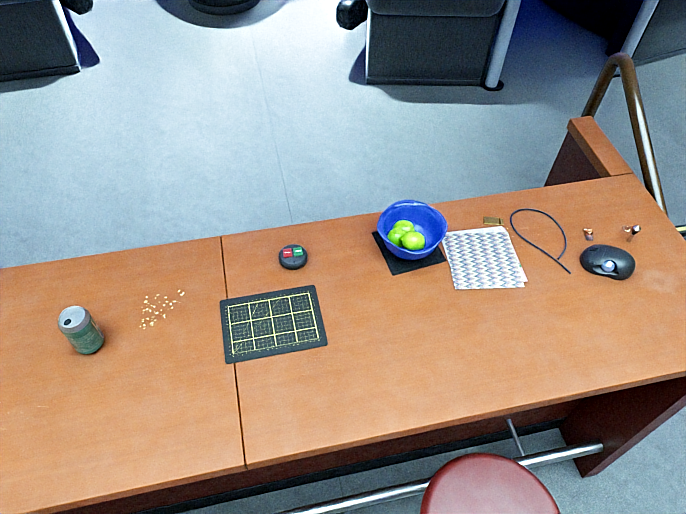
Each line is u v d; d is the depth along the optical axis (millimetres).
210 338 1317
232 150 2766
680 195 2656
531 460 1943
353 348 1311
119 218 2477
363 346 1315
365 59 3274
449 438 2089
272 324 1341
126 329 1326
